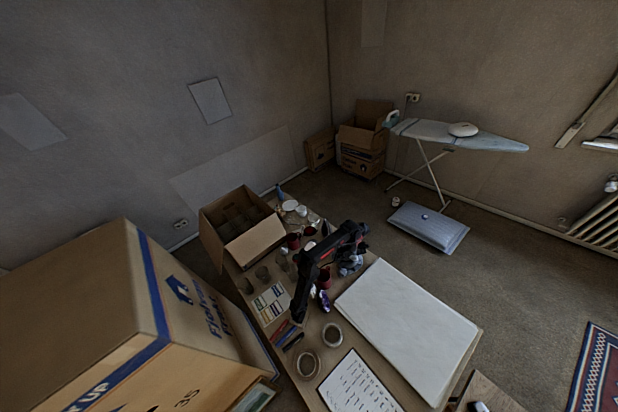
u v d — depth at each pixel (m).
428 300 0.912
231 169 2.472
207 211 1.315
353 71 2.443
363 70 2.341
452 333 0.810
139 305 0.526
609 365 1.199
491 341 1.371
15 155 1.375
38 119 1.366
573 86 1.319
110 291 0.550
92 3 1.286
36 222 1.596
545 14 1.249
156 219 2.180
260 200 1.262
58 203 1.626
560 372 1.215
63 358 0.440
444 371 0.733
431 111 2.040
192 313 0.784
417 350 0.789
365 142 2.395
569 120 1.409
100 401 0.486
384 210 2.402
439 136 1.795
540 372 1.228
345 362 0.817
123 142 1.704
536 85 1.433
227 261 1.292
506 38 1.417
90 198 1.740
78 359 0.434
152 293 0.622
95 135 1.577
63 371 0.421
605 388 1.138
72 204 1.683
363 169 2.750
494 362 1.293
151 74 1.616
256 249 1.106
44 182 1.521
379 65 2.173
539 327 1.383
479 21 1.467
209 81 1.891
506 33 1.405
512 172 1.817
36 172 1.472
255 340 1.433
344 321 0.931
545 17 1.255
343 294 0.993
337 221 2.396
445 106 1.924
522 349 1.316
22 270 0.672
